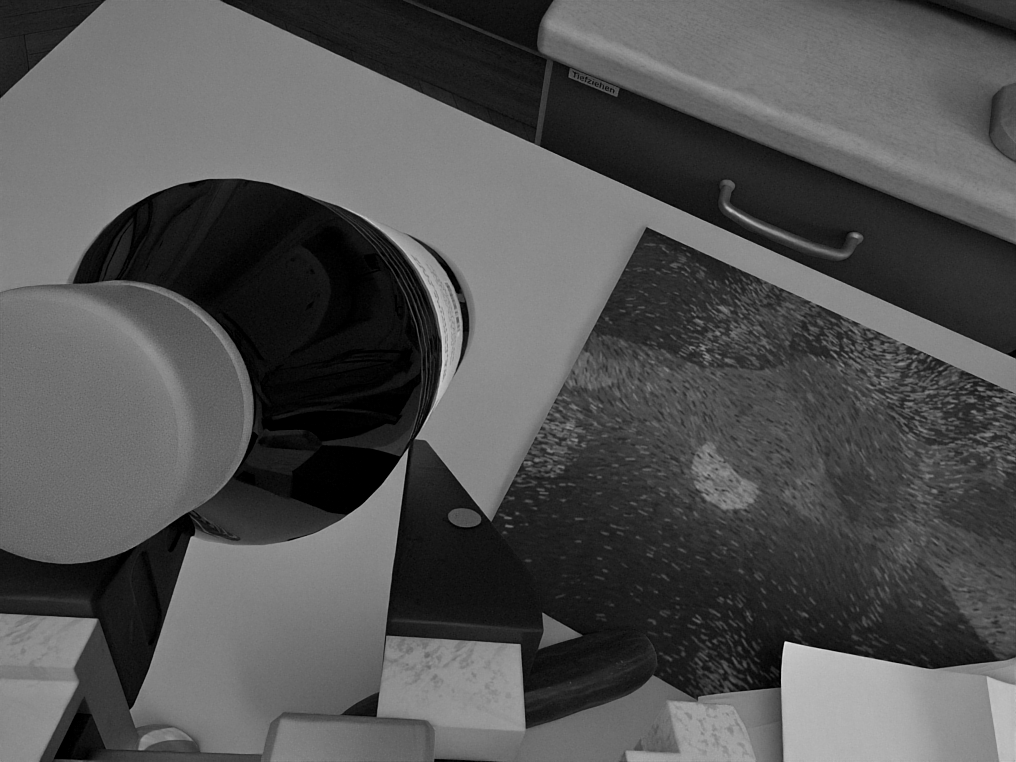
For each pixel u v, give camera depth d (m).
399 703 0.101
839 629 0.403
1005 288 0.606
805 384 0.462
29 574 0.105
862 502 0.433
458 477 0.430
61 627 0.103
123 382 0.066
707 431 0.446
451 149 0.526
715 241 0.504
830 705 0.348
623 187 0.519
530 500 0.424
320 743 0.090
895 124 0.538
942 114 0.544
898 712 0.353
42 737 0.094
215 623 0.392
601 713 0.383
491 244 0.495
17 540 0.069
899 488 0.437
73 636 0.102
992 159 0.529
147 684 0.379
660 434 0.444
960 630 0.406
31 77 0.534
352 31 1.745
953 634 0.405
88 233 0.484
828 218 0.629
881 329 0.483
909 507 0.433
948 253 0.601
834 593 0.411
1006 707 0.359
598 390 0.454
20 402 0.066
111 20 0.559
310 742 0.090
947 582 0.416
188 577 0.401
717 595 0.407
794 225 0.656
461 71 1.711
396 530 0.416
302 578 0.403
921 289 0.652
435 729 0.100
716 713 0.107
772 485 0.434
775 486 0.434
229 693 0.379
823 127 0.536
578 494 0.427
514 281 0.485
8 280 0.468
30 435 0.067
